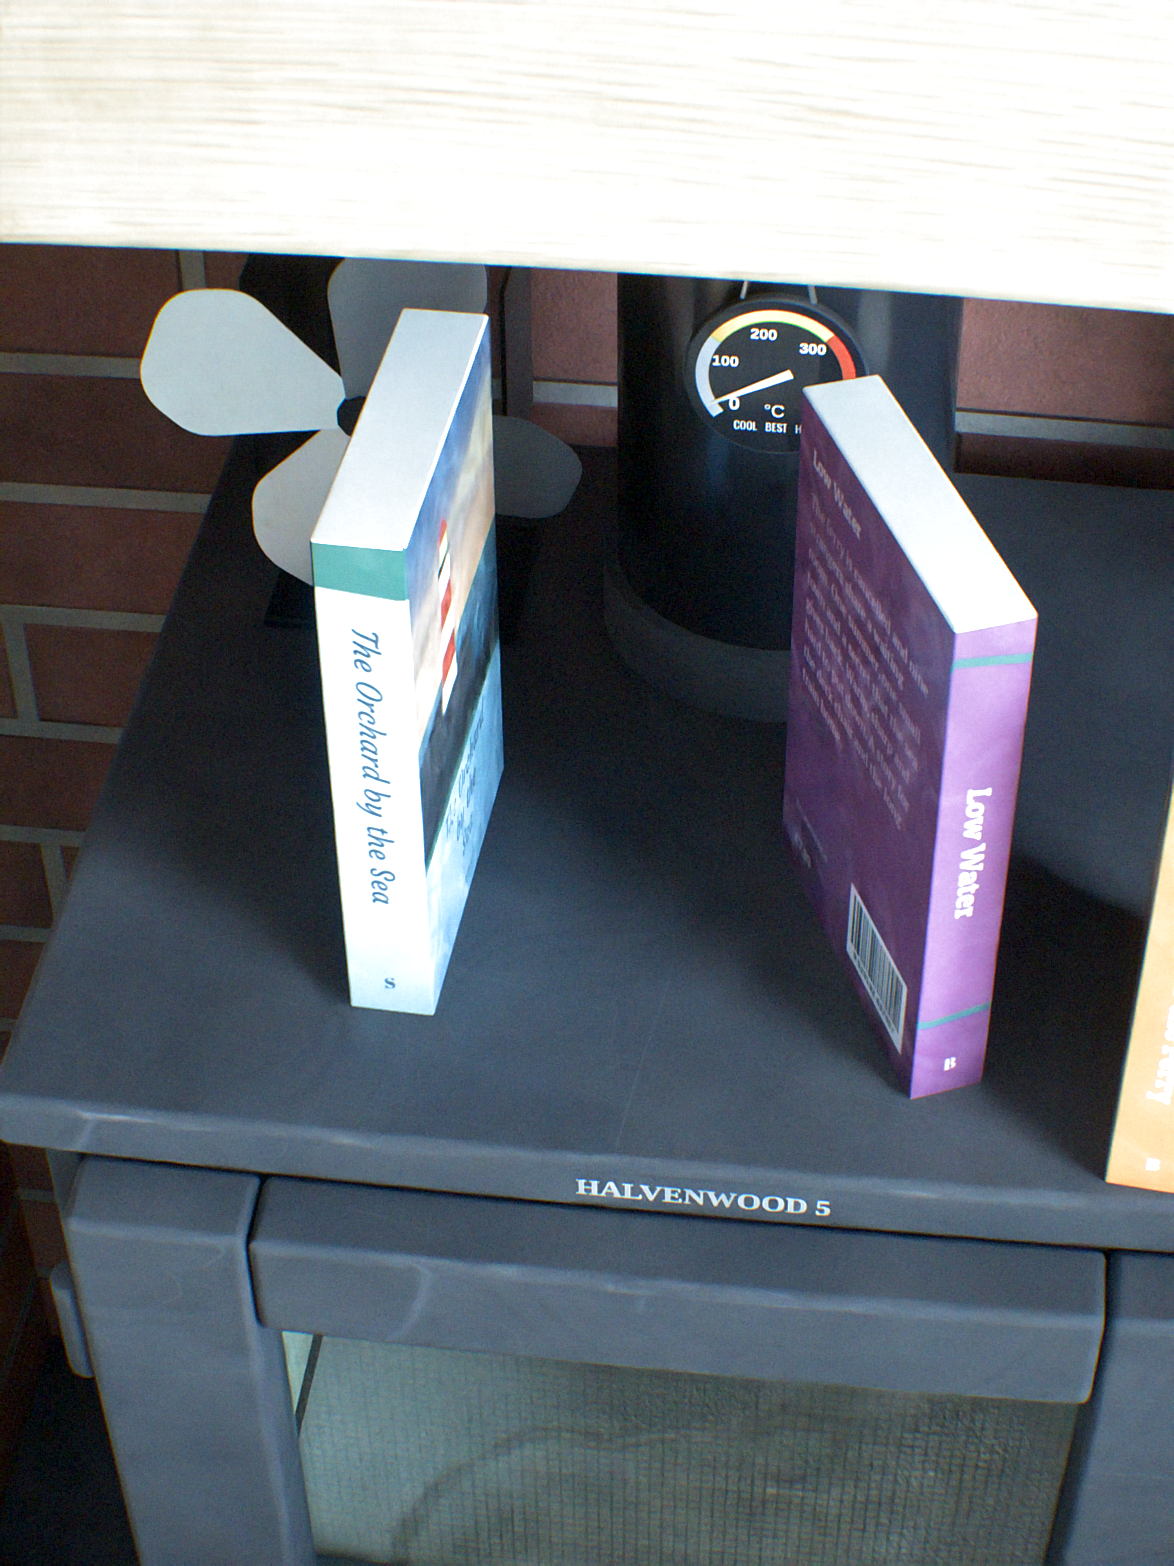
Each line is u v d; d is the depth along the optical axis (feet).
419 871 3.107
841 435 2.962
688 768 3.565
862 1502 4.162
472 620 3.239
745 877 3.422
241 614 3.792
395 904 3.145
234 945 3.339
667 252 2.168
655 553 3.574
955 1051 3.126
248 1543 3.546
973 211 2.111
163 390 3.443
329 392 3.441
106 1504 5.677
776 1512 3.502
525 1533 3.598
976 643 2.745
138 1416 3.390
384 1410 4.290
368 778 3.030
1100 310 4.075
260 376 3.433
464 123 2.115
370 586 2.861
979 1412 4.282
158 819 3.498
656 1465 4.216
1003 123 2.059
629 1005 3.268
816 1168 3.088
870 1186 3.076
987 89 2.043
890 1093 3.167
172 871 3.431
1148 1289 3.090
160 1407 3.371
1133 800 3.520
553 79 2.082
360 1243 3.145
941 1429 4.259
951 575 2.789
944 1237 3.171
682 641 3.594
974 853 2.932
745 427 3.312
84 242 2.226
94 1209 3.178
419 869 3.105
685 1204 3.124
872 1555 4.092
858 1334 3.113
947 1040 3.109
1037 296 2.155
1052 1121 3.134
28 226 2.217
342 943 3.342
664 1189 3.112
